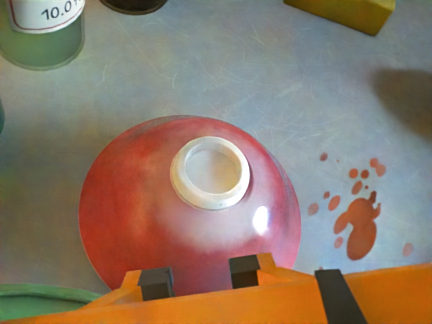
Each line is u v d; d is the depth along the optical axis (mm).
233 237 277
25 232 307
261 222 286
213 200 269
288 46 423
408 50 450
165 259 276
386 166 385
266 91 396
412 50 451
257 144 313
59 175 328
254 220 284
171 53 394
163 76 382
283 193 308
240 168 283
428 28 470
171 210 274
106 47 384
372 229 356
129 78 375
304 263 334
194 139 285
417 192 380
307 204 356
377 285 108
